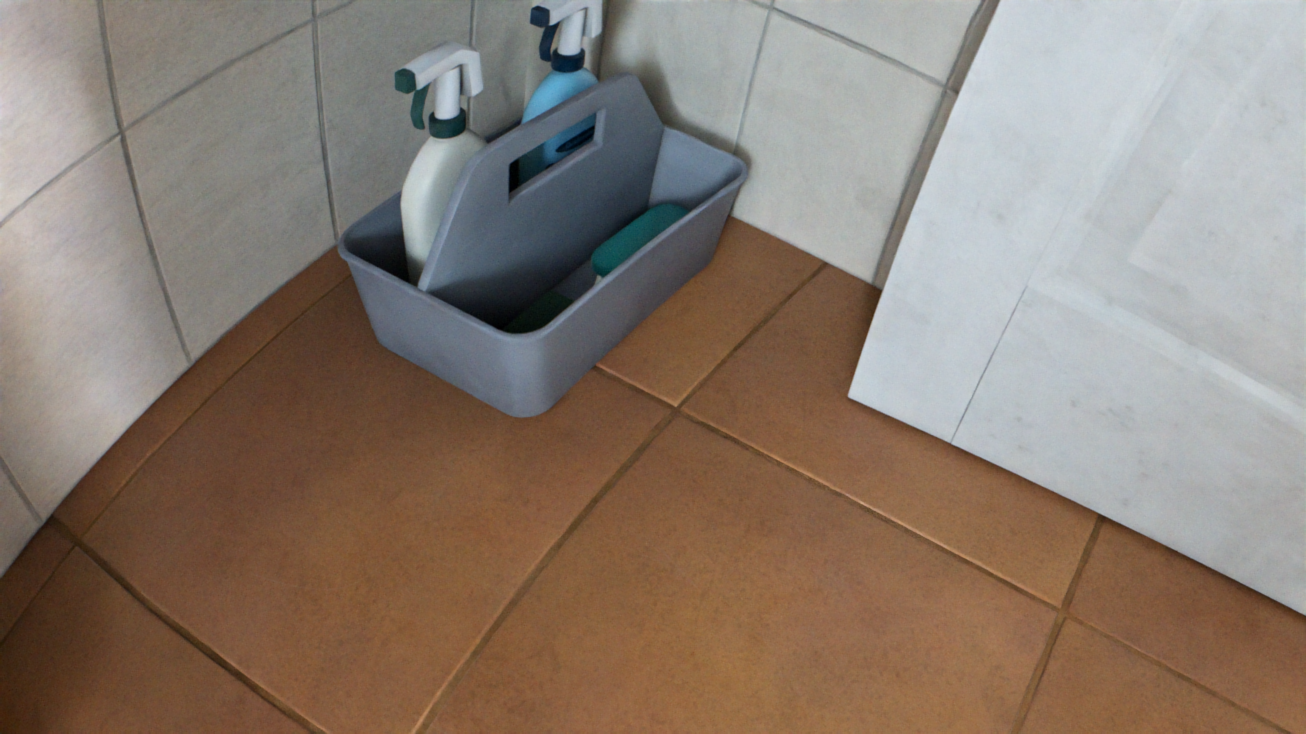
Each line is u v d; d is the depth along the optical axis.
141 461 0.393
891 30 0.633
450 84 0.424
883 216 0.795
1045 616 0.778
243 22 0.298
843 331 0.816
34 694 0.293
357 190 0.542
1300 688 0.893
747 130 0.729
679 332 0.718
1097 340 0.691
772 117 0.715
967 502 0.794
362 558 0.489
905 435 0.794
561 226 0.616
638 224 0.682
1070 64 0.499
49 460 0.310
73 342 0.293
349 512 0.494
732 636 0.625
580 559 0.585
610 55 0.661
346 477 0.500
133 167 0.276
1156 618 0.841
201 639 0.395
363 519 0.499
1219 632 0.873
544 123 0.504
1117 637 0.809
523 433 0.599
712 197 0.664
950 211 0.604
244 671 0.410
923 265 0.647
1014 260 0.636
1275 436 0.747
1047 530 0.825
